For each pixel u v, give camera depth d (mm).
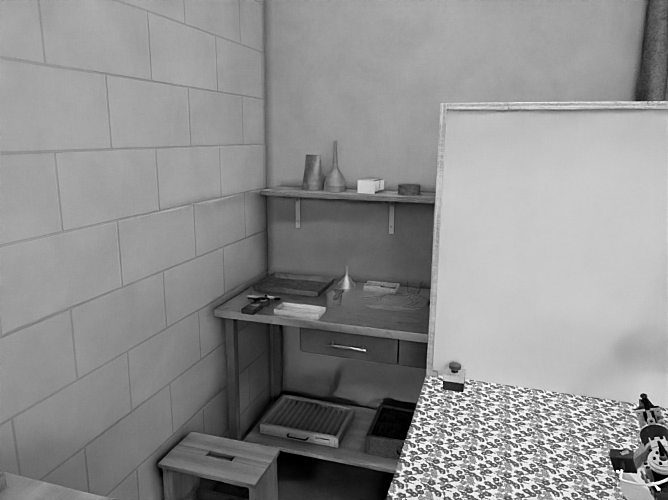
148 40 1770
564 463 1357
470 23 2325
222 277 2383
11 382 1352
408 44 2420
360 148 2584
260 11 2553
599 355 1672
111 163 1644
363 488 2466
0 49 1255
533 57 2279
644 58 2073
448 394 1713
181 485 2074
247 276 2629
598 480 1291
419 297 2474
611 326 1643
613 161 1550
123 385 1777
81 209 1538
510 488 1259
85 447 1625
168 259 1972
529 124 1599
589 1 2176
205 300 2254
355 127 2571
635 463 1036
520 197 1649
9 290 1326
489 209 1685
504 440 1457
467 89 2384
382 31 2443
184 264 2078
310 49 2559
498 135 1632
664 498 923
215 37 2176
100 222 1616
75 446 1584
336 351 2191
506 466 1342
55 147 1431
